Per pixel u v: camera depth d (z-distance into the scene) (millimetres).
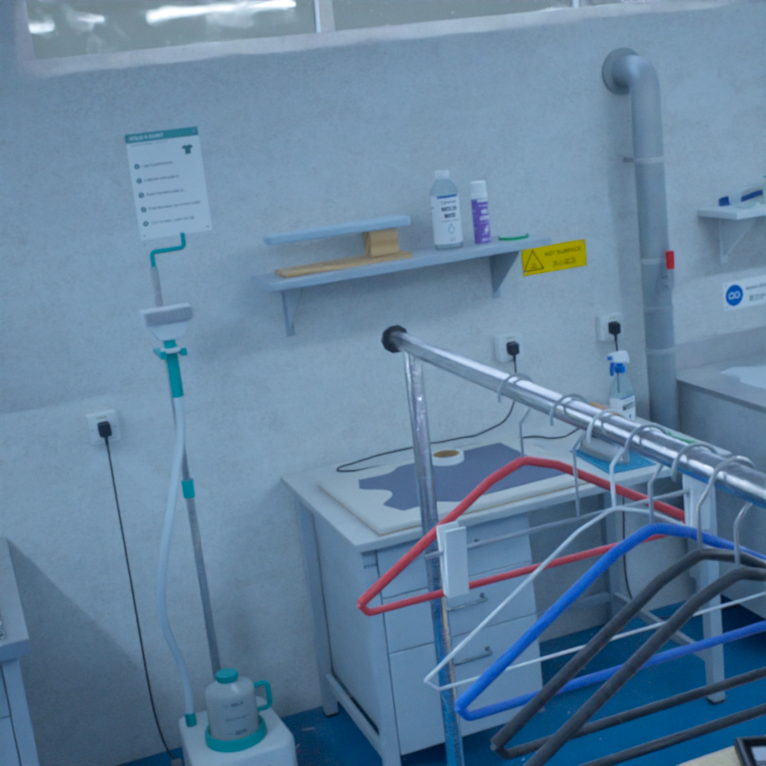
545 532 4127
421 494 1606
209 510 3679
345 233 3517
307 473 3713
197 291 3545
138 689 3699
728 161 4126
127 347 3500
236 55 3533
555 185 3905
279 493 3751
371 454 3840
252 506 3727
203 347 3581
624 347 4109
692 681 3820
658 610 4337
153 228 3463
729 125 4102
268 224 3586
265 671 3842
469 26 3776
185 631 3720
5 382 3394
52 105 3308
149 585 3652
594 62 3877
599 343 4071
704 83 4037
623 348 4108
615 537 4126
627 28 3898
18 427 3429
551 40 3809
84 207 3387
